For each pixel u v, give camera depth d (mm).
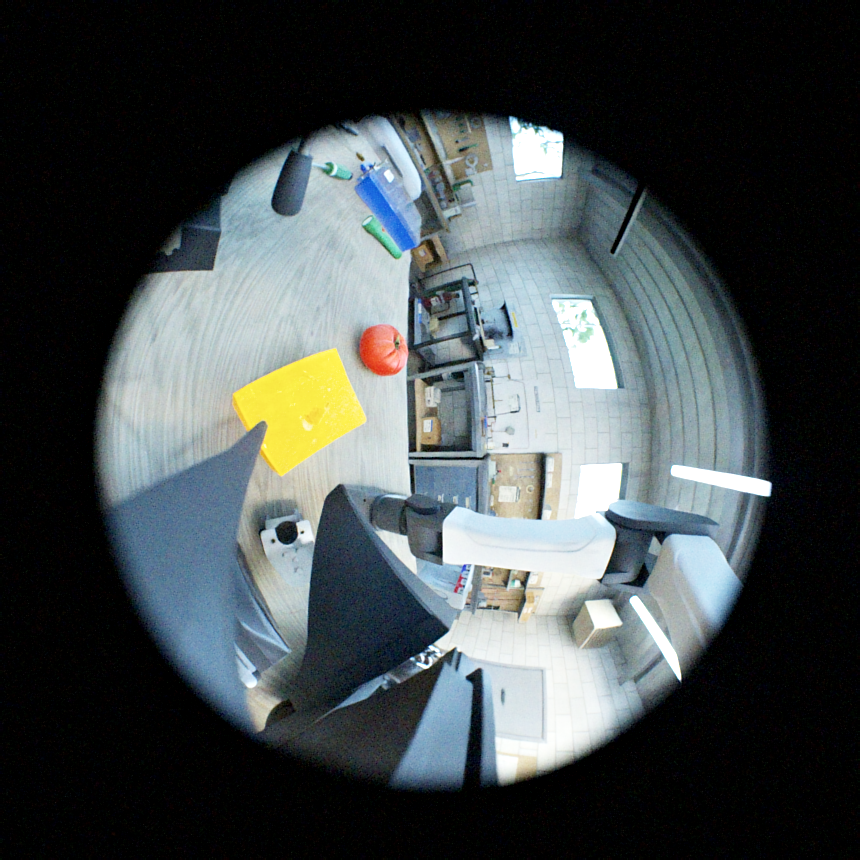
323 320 162
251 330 83
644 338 815
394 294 309
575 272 1162
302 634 99
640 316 723
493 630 1639
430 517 189
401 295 338
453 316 2074
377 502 256
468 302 1351
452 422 2239
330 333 178
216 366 62
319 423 149
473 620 1911
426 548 189
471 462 1491
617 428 1297
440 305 2185
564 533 125
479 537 158
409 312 1849
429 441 1753
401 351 247
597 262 892
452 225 1305
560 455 1653
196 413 52
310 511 163
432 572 1313
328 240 115
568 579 1548
